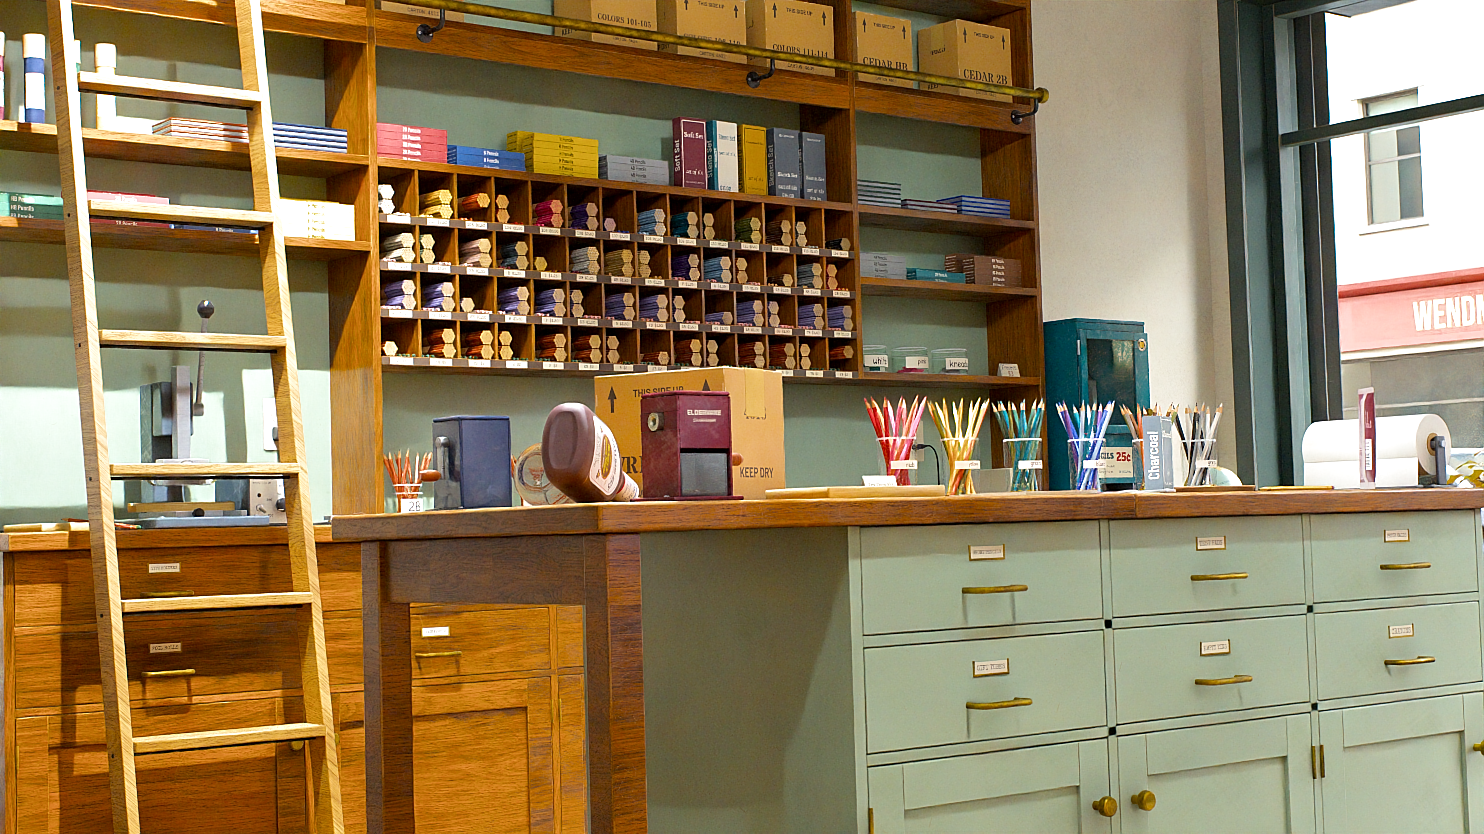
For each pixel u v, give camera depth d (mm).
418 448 4944
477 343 4859
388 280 4842
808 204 5474
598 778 2482
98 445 3896
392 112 4956
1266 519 3236
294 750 4267
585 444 2699
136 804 3780
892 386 5880
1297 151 6924
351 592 4369
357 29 4682
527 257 4942
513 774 4593
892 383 5757
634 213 5129
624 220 5158
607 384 3117
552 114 5239
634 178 5182
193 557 4159
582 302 5117
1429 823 3463
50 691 3965
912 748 2752
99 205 3997
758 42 5484
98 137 4294
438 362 4757
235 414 4662
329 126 4827
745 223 5372
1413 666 3450
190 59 4648
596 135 5318
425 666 4466
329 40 4832
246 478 4103
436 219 4777
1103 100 6571
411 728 2910
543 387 5172
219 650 4180
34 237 4323
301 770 4274
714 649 2915
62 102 4046
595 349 5032
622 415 3101
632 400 3092
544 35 4992
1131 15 6679
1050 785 2906
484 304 4897
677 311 5191
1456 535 3550
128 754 3793
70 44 4053
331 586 4341
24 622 3943
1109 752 2984
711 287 5257
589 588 2502
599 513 2438
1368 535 3396
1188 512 3085
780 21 5494
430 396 4972
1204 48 6875
